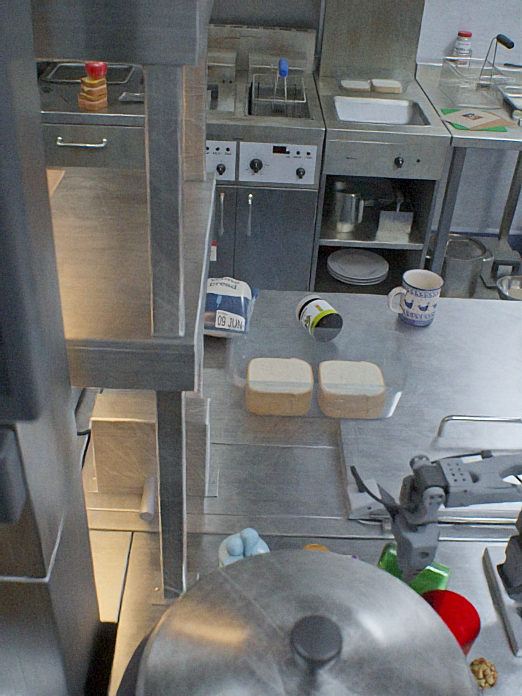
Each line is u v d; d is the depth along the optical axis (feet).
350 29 9.878
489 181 11.814
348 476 3.791
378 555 3.525
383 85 9.738
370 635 1.991
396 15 9.774
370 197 10.146
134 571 3.375
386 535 3.628
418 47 10.623
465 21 10.406
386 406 4.442
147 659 2.036
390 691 1.867
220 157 8.666
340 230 9.569
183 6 1.837
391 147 8.611
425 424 4.154
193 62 1.917
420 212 9.633
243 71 10.254
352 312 5.280
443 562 3.508
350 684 1.867
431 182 9.122
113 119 8.537
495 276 10.776
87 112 8.514
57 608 2.287
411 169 8.767
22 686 2.480
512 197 11.391
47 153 8.771
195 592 2.172
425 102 9.534
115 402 3.581
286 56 9.707
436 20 10.407
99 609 3.063
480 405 4.496
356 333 5.064
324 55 10.075
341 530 3.640
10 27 1.595
